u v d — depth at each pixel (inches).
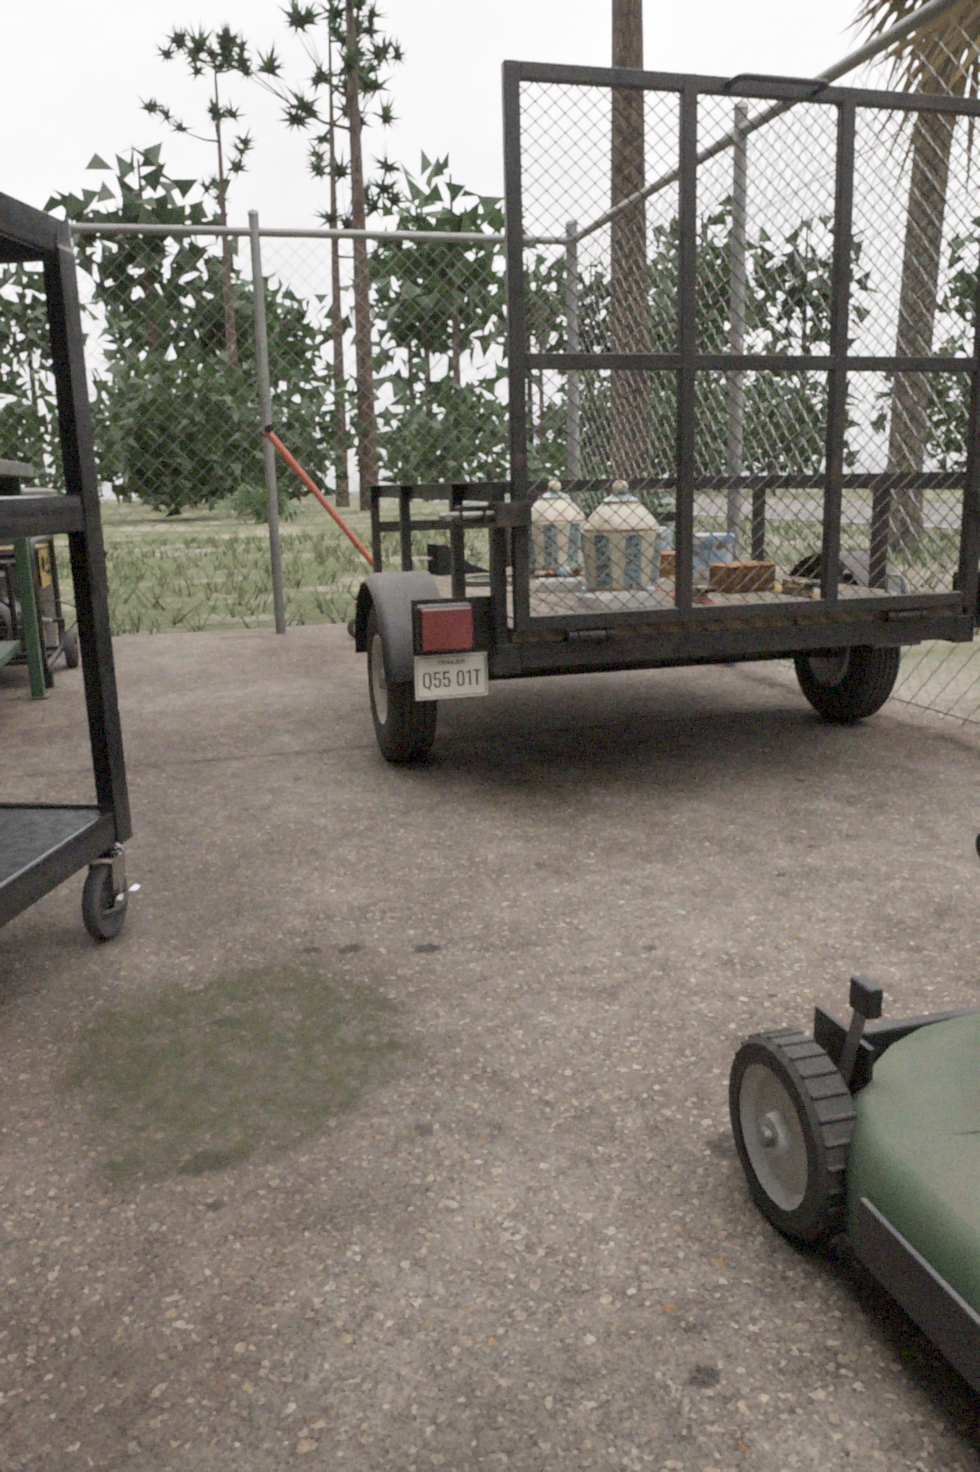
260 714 133.42
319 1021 56.44
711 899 71.38
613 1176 43.19
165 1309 36.62
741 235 144.77
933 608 94.12
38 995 60.05
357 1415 32.20
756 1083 41.22
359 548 193.02
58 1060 53.08
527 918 69.10
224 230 189.97
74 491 64.36
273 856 81.93
